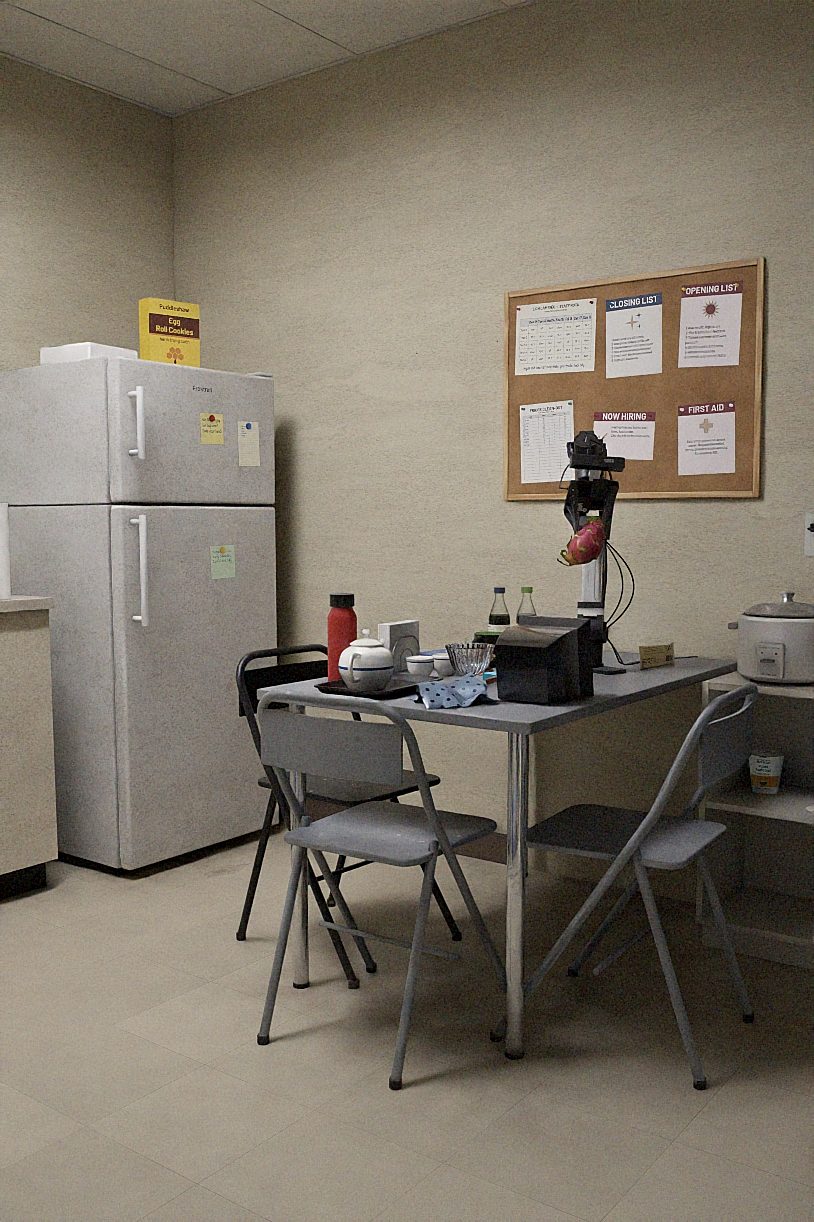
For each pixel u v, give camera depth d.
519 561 3.552
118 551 3.375
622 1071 2.273
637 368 3.248
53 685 3.625
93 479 3.420
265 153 4.055
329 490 3.999
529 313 3.446
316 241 3.944
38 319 3.900
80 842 3.606
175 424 3.512
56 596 3.578
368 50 3.717
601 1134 2.035
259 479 3.832
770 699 3.083
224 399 3.677
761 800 2.897
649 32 3.151
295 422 4.070
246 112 4.096
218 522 3.687
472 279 3.572
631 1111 2.116
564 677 2.402
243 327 4.188
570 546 2.572
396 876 3.546
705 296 3.109
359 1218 1.786
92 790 3.546
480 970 2.798
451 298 3.625
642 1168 1.924
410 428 3.765
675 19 3.102
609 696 2.504
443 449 3.691
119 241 4.163
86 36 3.576
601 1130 2.049
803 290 2.958
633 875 3.398
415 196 3.677
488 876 3.544
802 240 2.948
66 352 3.551
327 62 3.824
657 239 3.190
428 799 2.217
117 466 3.349
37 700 3.299
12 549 3.702
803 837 3.057
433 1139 2.022
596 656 2.906
